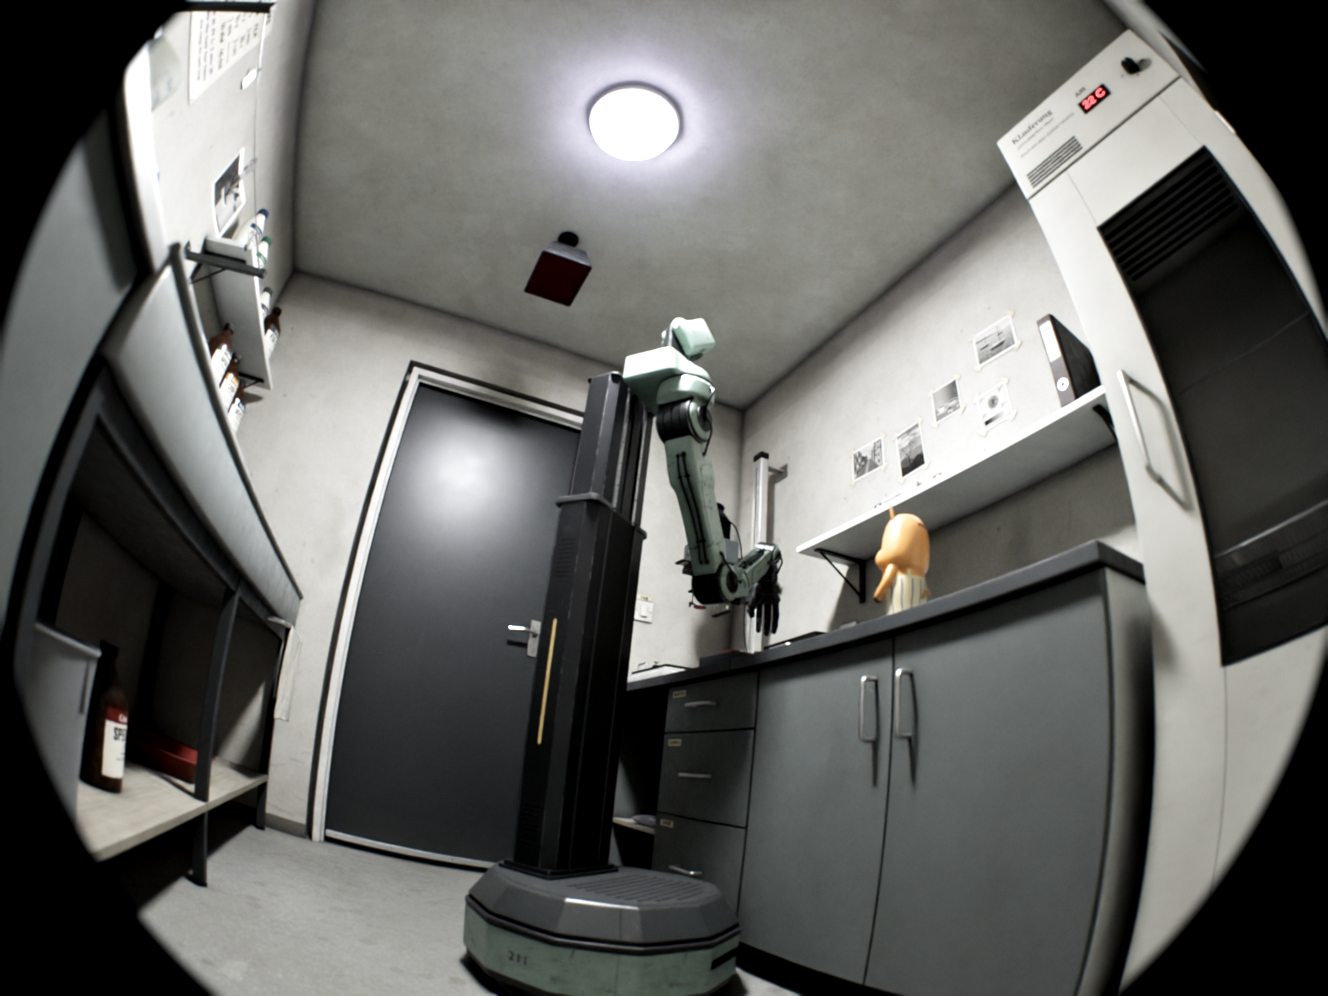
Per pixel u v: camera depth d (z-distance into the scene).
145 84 0.258
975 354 1.822
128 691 1.406
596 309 2.667
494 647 2.376
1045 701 0.754
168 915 0.586
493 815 2.109
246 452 2.101
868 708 1.108
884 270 2.260
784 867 1.146
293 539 2.092
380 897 1.302
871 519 1.794
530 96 1.688
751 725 1.445
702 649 2.700
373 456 2.359
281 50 1.224
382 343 2.541
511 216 2.190
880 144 1.732
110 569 1.253
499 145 1.877
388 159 1.907
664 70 1.584
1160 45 0.773
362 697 2.065
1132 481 0.758
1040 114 1.025
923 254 2.144
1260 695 0.448
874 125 1.667
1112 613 0.713
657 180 2.003
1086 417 1.191
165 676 1.645
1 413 0.240
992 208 1.834
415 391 2.575
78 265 0.304
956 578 1.690
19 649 0.281
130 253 0.392
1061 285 1.507
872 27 1.334
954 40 1.299
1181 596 0.627
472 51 1.511
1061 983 0.482
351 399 2.392
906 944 0.777
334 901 1.127
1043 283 1.579
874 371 2.325
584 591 1.370
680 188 2.028
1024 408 1.588
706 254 2.315
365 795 1.920
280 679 1.518
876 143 1.731
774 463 2.858
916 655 1.041
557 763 1.201
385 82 1.587
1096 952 0.489
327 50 1.419
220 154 1.227
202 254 1.298
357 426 2.367
